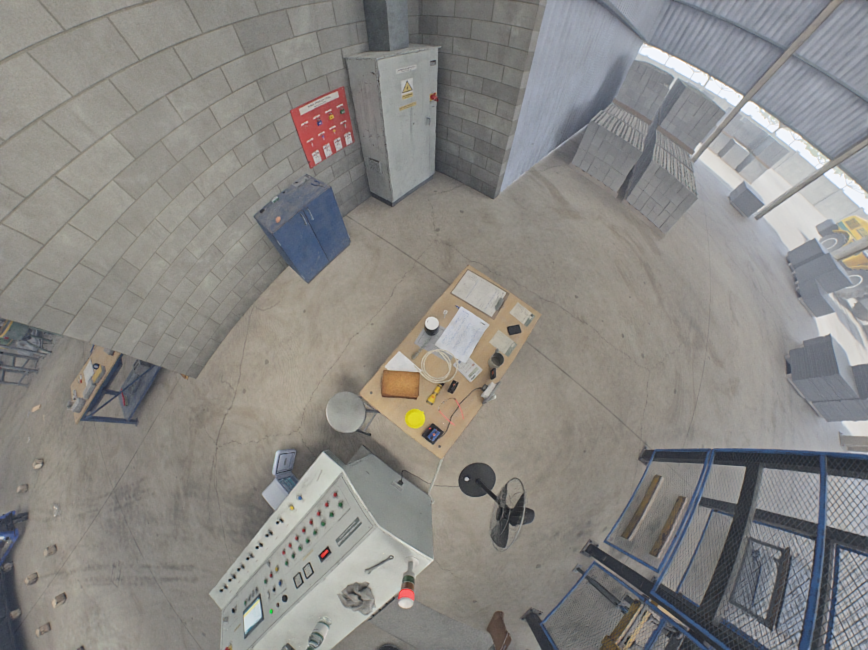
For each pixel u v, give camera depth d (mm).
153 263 1186
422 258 2730
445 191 3119
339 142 2025
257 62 881
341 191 2616
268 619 629
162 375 2169
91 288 796
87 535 1178
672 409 2146
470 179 3046
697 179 4426
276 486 1610
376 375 1504
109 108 458
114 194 699
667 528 1572
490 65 1507
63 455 1495
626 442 2055
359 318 2487
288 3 694
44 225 451
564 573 1575
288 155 1729
